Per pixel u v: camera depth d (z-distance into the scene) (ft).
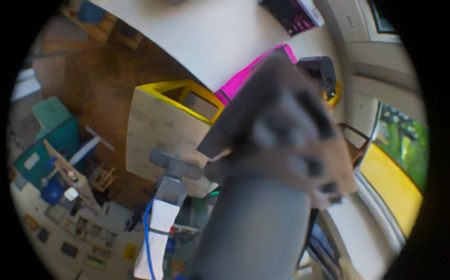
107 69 2.083
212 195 5.565
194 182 1.373
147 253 0.386
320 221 2.209
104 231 6.663
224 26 0.423
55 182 1.306
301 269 4.710
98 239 5.394
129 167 1.176
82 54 1.328
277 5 0.245
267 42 0.477
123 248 7.053
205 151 0.326
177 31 0.423
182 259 4.894
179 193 0.772
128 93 2.783
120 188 6.732
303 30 0.305
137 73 2.449
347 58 0.347
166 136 0.924
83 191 2.771
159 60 2.342
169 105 0.756
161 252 0.478
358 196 0.915
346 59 0.363
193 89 2.580
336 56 0.424
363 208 0.719
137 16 0.291
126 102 2.960
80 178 2.002
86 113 2.815
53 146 1.417
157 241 0.505
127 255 6.729
